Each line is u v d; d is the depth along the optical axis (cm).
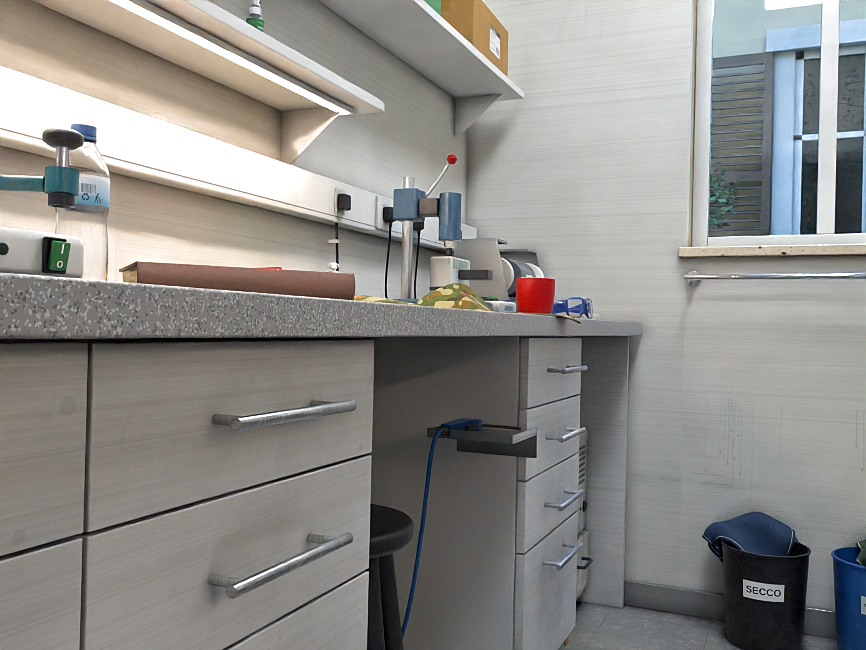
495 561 160.6
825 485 236.2
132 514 63.2
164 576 66.6
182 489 68.4
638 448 258.0
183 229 151.6
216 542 72.6
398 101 232.9
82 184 94.6
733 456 246.5
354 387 95.1
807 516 238.0
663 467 254.8
